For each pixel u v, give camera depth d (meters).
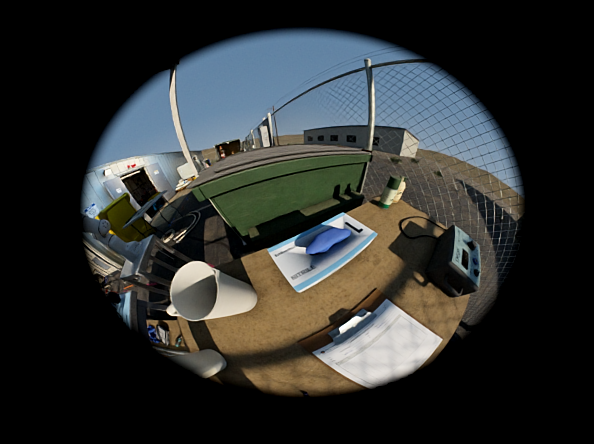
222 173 0.284
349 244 0.231
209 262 0.924
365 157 0.547
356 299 0.174
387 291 0.172
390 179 0.346
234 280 0.157
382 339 0.068
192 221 1.550
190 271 0.121
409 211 0.404
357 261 0.259
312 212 0.579
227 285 0.119
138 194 2.519
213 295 0.149
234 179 0.310
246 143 5.329
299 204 0.576
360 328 0.108
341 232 0.221
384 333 0.080
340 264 0.194
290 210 0.572
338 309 0.161
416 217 0.367
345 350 0.066
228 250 1.080
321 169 0.496
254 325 0.127
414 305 0.114
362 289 0.193
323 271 0.185
